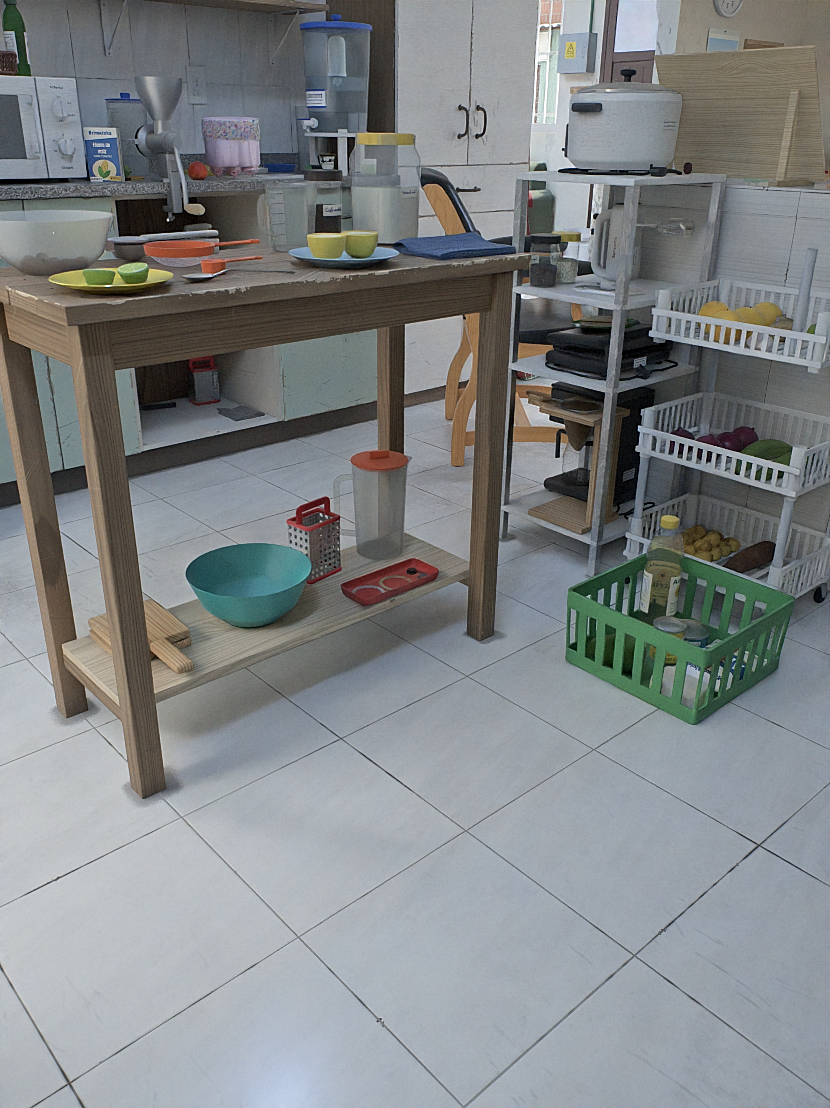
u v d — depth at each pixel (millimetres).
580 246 6590
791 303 2106
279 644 1728
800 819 1543
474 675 1934
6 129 2639
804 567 2081
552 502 2516
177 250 1479
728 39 4960
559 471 3089
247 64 3239
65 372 2687
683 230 2202
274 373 3193
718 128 2289
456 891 1388
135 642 1460
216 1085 1106
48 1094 1094
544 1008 1206
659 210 2367
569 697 1864
